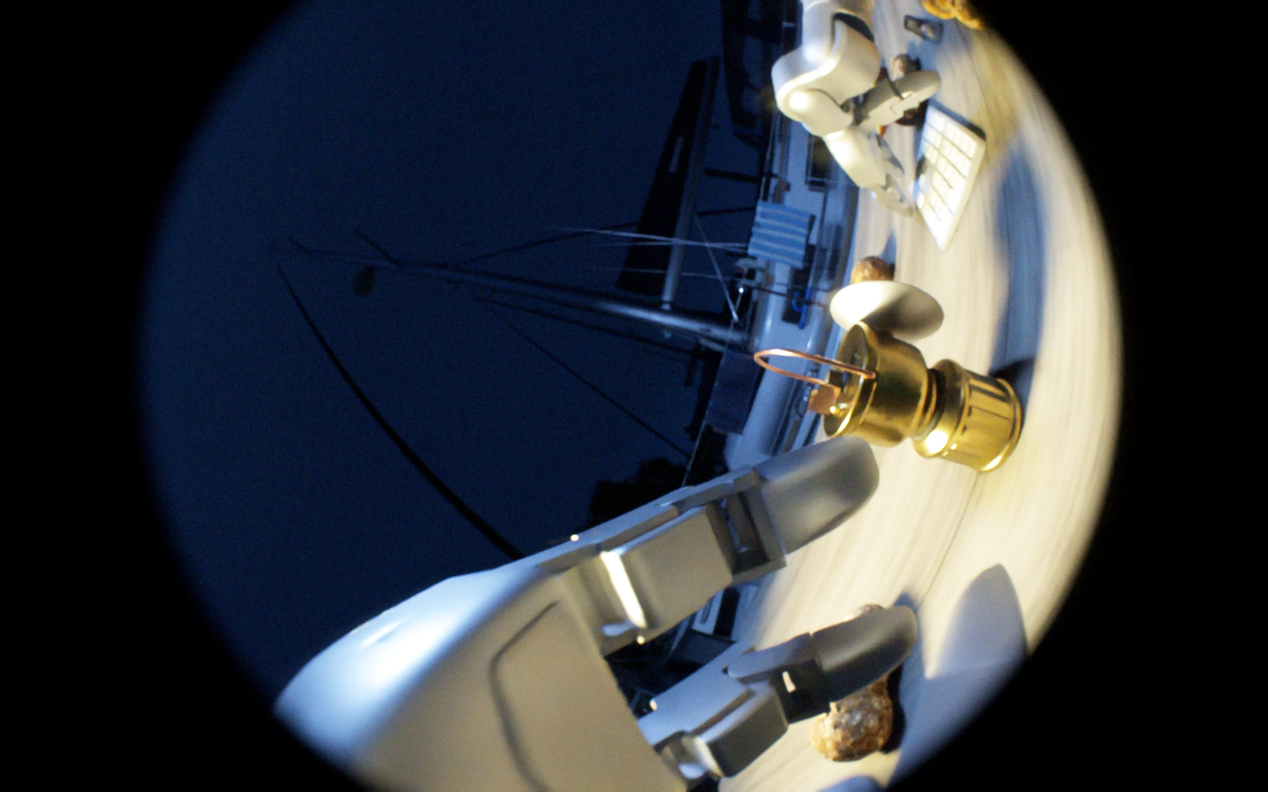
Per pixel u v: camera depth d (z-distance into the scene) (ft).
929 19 0.529
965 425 0.426
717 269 12.974
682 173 13.365
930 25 0.536
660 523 0.244
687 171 13.390
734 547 0.264
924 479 0.692
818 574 1.166
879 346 0.492
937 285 0.826
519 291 15.473
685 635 4.974
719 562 0.229
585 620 0.198
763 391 8.708
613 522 0.283
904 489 0.782
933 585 0.477
